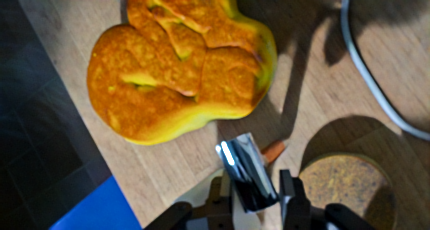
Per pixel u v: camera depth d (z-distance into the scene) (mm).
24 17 1444
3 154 1539
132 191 401
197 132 372
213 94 307
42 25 416
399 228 323
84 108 410
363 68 316
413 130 308
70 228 672
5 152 1535
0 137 1536
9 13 1464
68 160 1443
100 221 651
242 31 305
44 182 1488
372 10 314
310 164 314
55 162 1462
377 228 302
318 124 336
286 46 338
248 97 303
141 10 328
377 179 298
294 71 338
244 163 241
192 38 314
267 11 340
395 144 318
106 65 334
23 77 1472
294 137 343
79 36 403
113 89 330
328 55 328
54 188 1476
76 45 405
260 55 301
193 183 378
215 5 310
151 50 323
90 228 658
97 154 1400
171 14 321
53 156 1463
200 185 307
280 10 336
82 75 406
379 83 317
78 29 403
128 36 330
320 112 334
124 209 633
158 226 205
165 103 317
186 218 216
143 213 399
